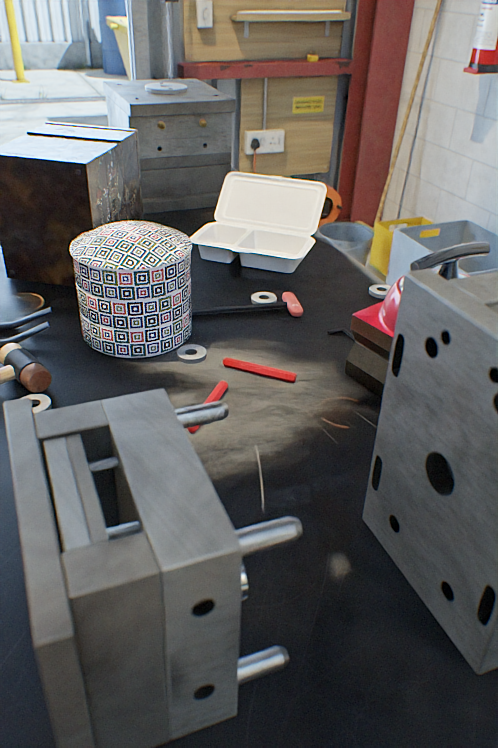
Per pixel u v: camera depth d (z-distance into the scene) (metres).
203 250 1.294
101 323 0.951
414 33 3.438
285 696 0.541
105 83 1.602
